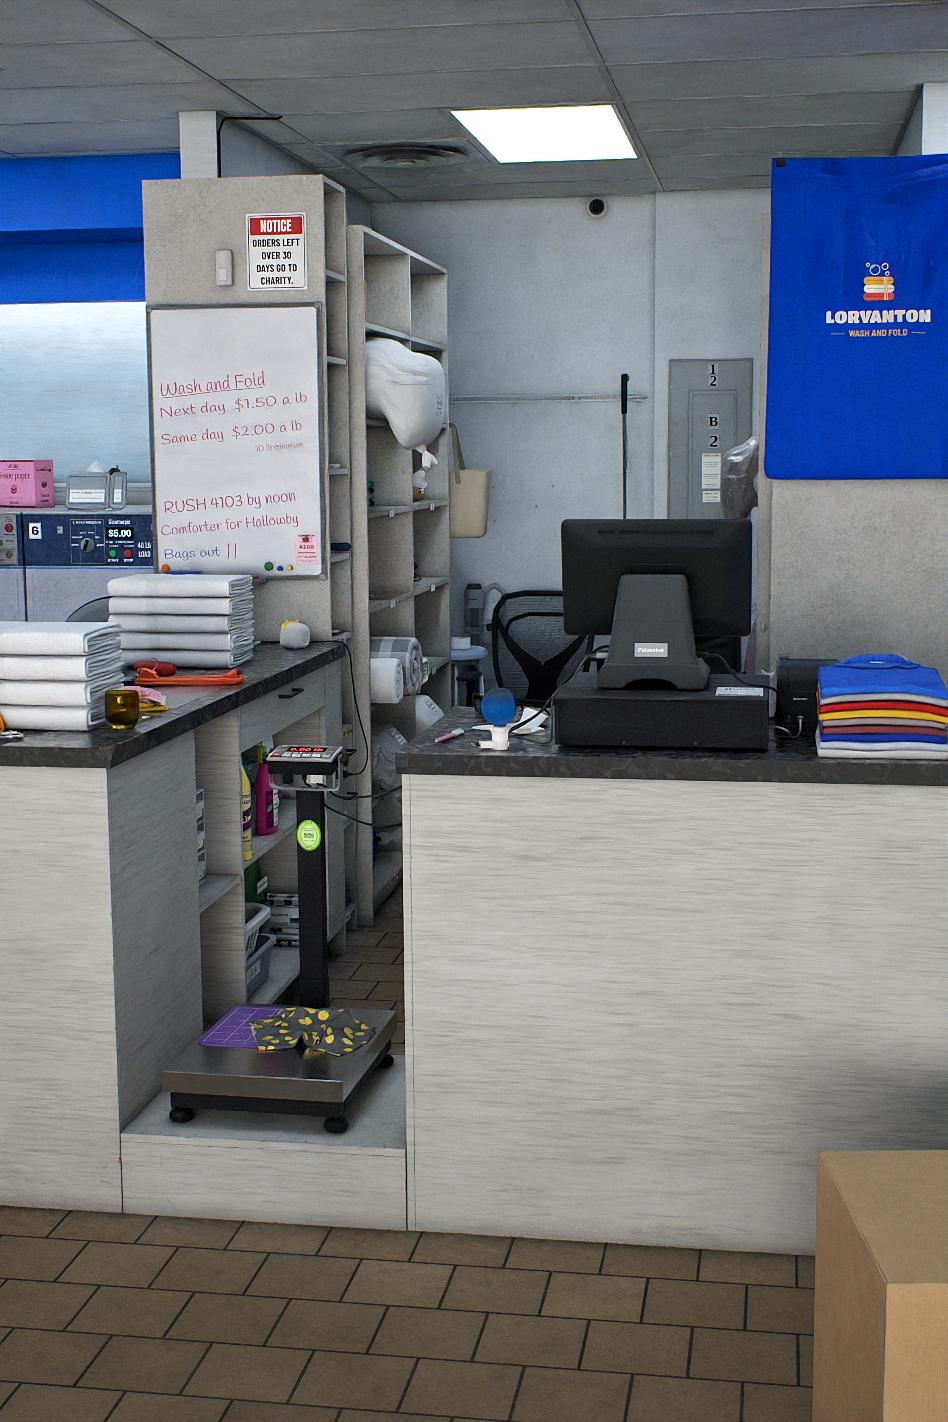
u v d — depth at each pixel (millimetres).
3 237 7552
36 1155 4186
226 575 5617
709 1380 3406
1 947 4128
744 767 3790
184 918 4575
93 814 4047
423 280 7921
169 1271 3875
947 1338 2653
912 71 5729
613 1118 3955
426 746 3994
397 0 4775
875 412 5749
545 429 8701
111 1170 4160
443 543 8067
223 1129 4162
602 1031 3932
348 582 6437
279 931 5928
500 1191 4020
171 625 5442
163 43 5258
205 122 6314
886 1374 2660
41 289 7822
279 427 6086
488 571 8840
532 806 3888
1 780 4071
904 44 5343
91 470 8201
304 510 6111
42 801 4062
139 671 5299
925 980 3803
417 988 3986
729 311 8389
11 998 4141
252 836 5439
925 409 5715
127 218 7240
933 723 3767
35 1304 3729
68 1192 4186
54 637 4212
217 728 5017
